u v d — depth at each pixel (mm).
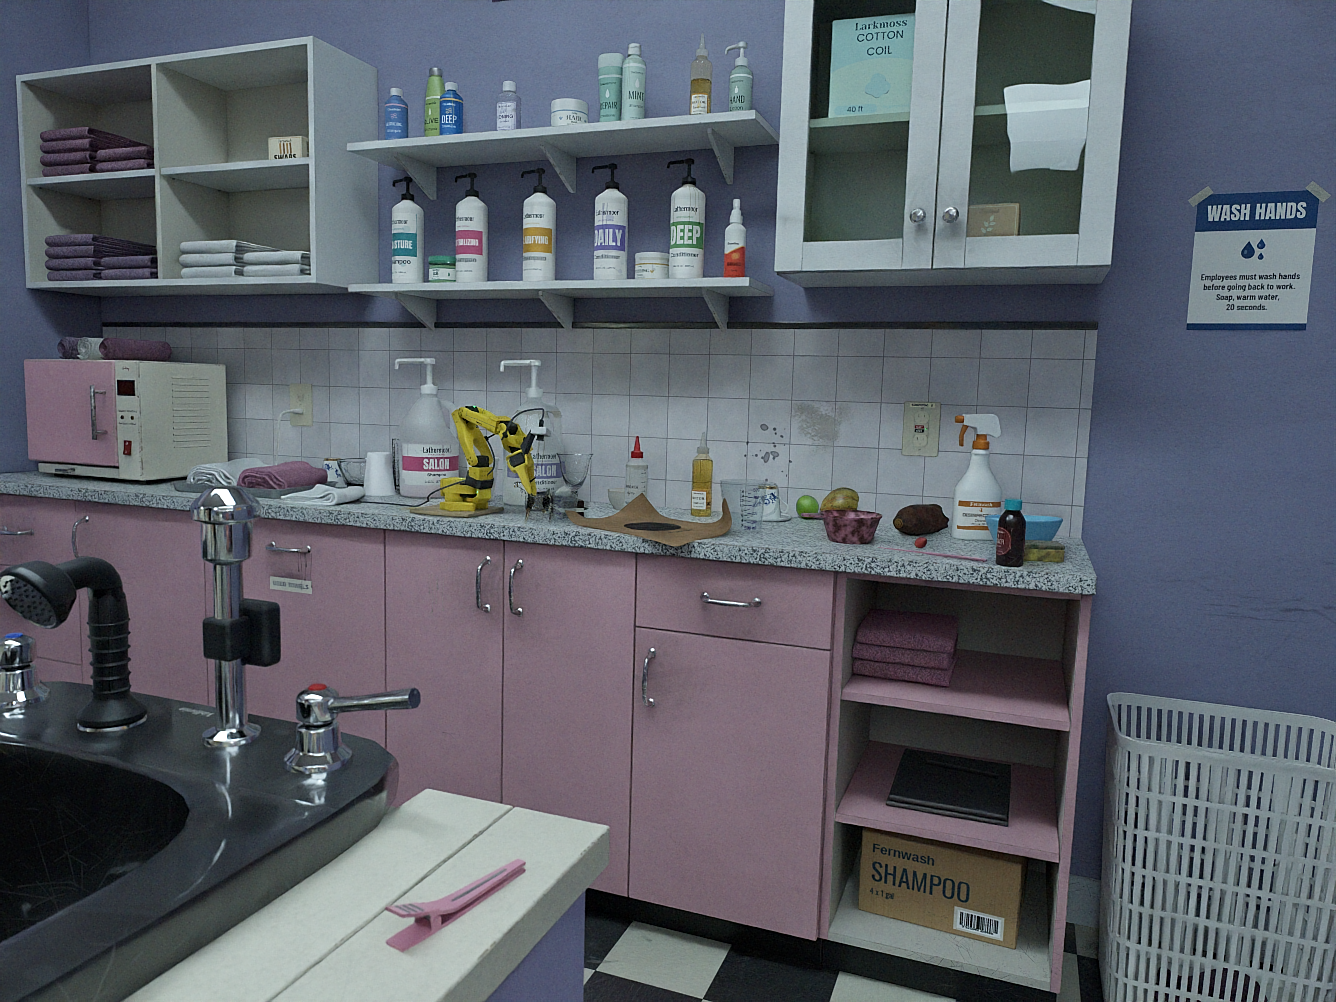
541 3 2464
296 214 2793
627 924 2139
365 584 2254
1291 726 1936
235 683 789
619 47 2399
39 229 2886
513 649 2123
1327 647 1972
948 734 2256
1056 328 2087
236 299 2923
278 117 2782
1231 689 2044
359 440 2797
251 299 2902
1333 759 1882
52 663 2676
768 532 2072
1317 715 1990
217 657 780
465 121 2577
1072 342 2081
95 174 2737
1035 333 2107
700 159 2352
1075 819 2185
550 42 2465
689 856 2016
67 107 2943
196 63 2602
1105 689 2135
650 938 2087
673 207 2239
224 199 2862
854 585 1956
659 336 2427
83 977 488
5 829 777
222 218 2860
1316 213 1905
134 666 2559
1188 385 2017
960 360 2169
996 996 1875
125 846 731
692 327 2389
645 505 2263
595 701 2061
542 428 2079
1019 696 1880
